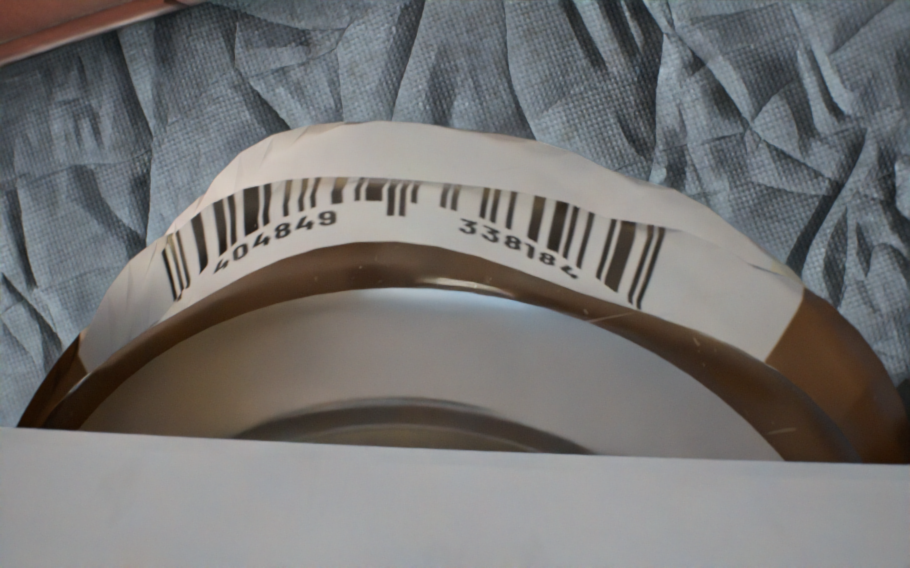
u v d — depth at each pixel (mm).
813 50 341
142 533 64
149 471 71
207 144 370
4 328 383
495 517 68
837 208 342
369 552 64
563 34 351
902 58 336
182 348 108
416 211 110
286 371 105
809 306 115
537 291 105
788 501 72
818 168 342
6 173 381
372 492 70
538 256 109
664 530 68
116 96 375
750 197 345
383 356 104
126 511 67
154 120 373
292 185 114
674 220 124
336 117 363
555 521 68
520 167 121
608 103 350
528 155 122
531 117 353
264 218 113
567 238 110
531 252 109
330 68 363
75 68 378
